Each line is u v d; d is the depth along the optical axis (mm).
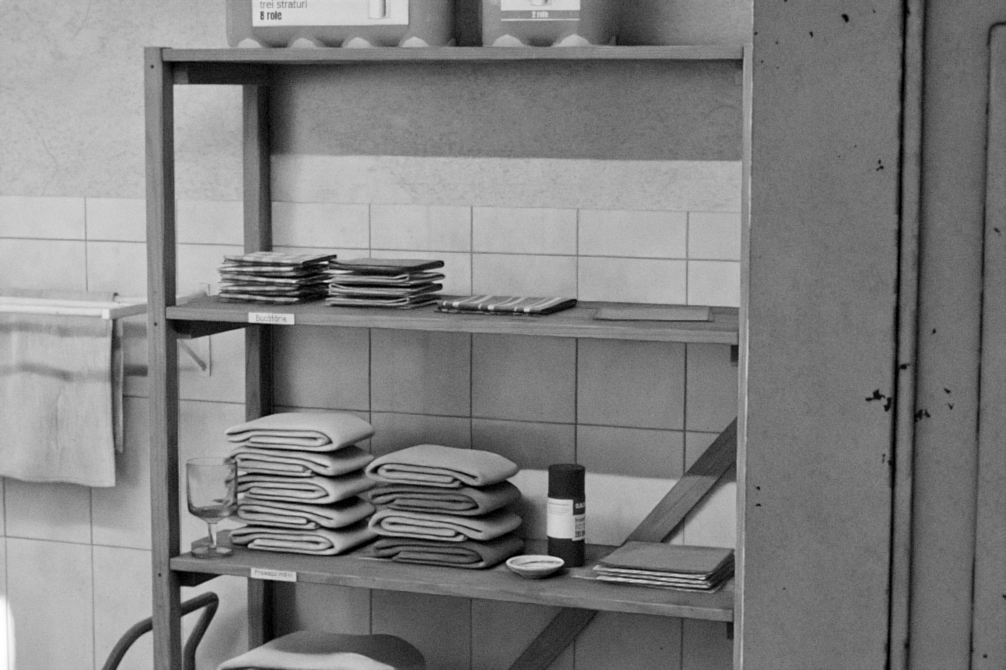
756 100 1542
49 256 4170
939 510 1538
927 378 1531
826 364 1544
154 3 4027
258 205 3938
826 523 1557
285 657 3767
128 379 4135
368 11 3591
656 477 3769
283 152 3963
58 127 4131
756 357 1563
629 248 3741
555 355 3812
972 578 1535
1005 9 1484
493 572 3583
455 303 3539
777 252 1549
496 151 3811
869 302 1528
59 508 4224
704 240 3691
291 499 3710
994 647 1527
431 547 3638
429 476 3615
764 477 1570
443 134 3844
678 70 3675
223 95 3995
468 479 3594
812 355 1547
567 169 3767
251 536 3760
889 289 1522
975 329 1515
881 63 1507
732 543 3731
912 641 1556
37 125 4148
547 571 3523
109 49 4072
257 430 3736
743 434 3283
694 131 3676
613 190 3740
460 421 3892
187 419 4098
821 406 1549
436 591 3501
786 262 1547
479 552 3601
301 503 3725
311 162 3944
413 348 3911
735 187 3661
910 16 1499
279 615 4071
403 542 3650
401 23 3572
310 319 3531
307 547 3710
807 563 1565
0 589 4296
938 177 1513
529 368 3833
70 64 4107
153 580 3691
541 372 3825
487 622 3916
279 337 4007
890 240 1518
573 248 3778
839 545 1555
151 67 3583
